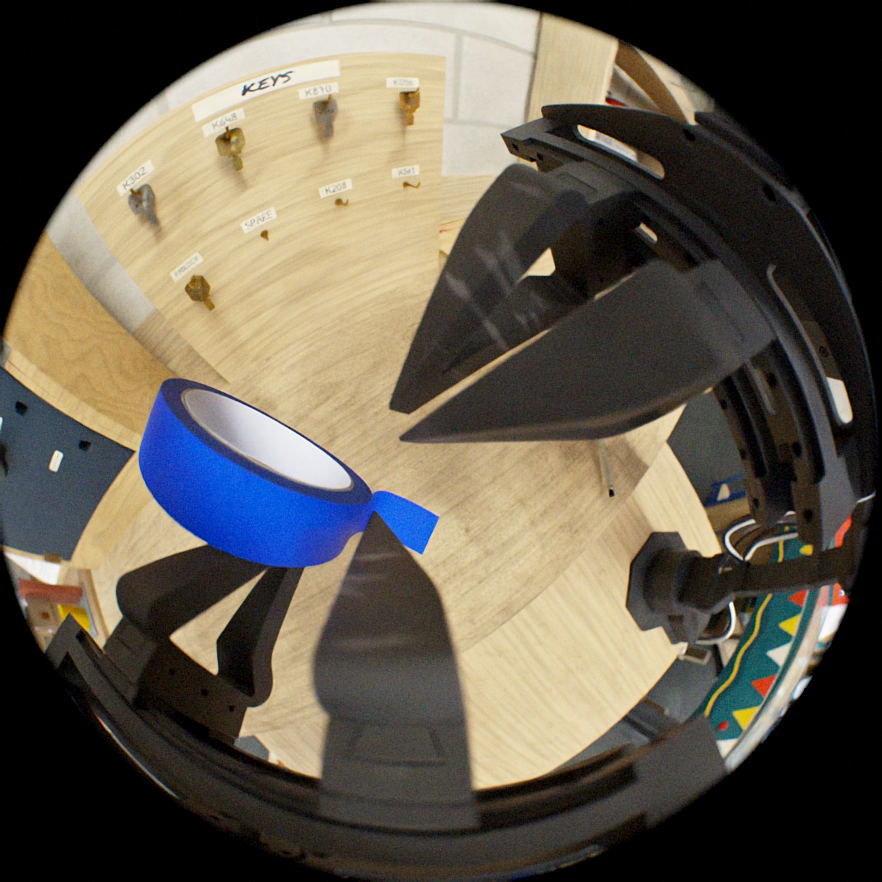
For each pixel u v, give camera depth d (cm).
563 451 24.8
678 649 27.5
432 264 32.3
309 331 29.8
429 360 6.6
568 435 6.4
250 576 5.5
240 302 19.9
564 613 33.4
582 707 25.9
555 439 6.6
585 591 34.6
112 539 16.9
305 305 26.1
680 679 66.6
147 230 6.7
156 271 10.2
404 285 32.9
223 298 18.0
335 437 24.9
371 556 5.6
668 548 35.4
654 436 25.7
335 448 24.5
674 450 121.5
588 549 37.1
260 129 6.3
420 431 6.8
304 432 25.0
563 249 5.5
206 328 18.9
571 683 28.3
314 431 25.0
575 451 24.8
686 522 37.8
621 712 23.7
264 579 6.9
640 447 25.1
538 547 21.6
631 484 23.6
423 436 6.7
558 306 6.5
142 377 17.7
